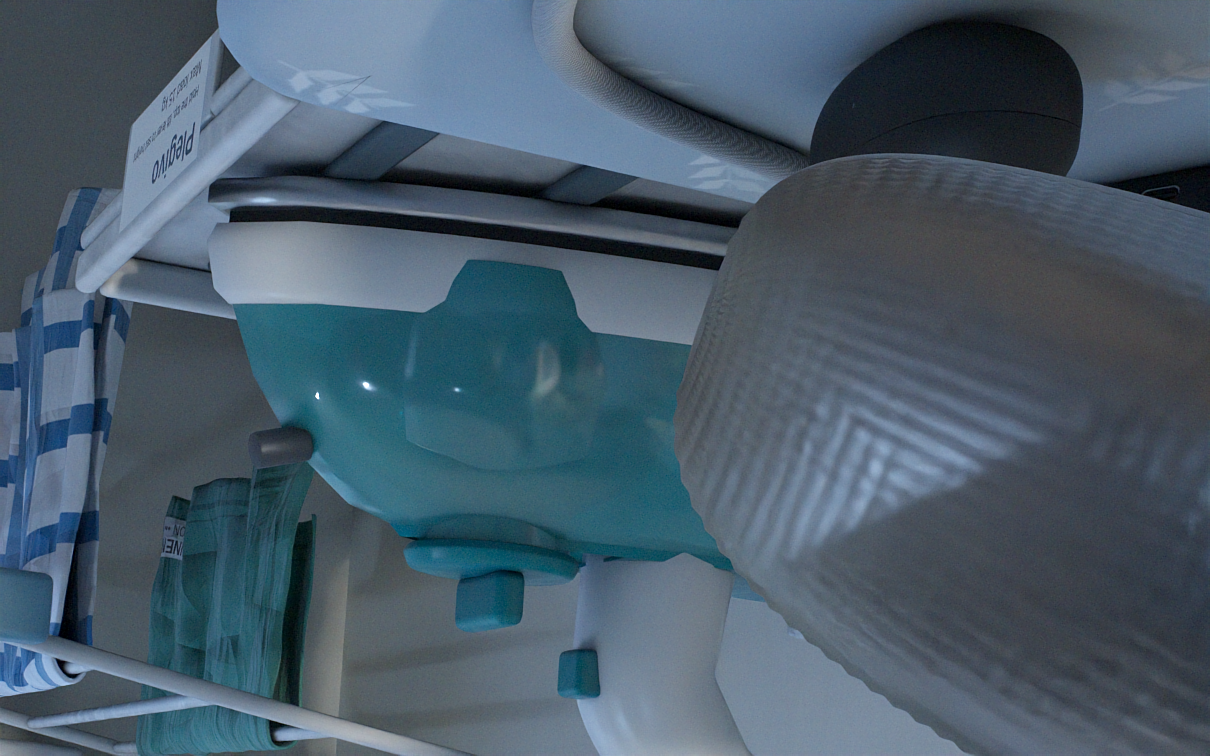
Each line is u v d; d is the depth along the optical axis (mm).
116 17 1749
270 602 1221
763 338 81
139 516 1679
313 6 361
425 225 503
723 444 83
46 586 1018
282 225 499
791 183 84
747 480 82
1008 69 335
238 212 504
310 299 496
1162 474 72
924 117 340
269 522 1236
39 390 1201
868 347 77
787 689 1122
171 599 1422
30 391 1210
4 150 1681
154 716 1420
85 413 1132
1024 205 79
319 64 387
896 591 78
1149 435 72
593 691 524
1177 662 73
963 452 75
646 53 374
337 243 497
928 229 78
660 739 521
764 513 81
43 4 1720
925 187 80
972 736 79
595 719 527
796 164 414
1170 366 72
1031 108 334
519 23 364
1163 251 76
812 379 79
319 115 471
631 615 524
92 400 1133
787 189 83
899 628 78
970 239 77
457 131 418
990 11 346
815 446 79
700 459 84
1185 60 359
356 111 411
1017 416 74
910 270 77
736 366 82
